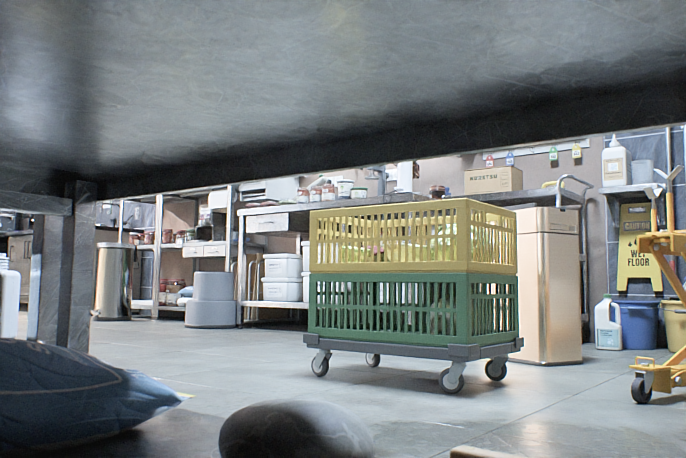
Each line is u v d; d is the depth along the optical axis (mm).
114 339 3458
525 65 508
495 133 648
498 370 2046
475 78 540
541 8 405
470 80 546
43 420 630
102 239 6024
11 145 826
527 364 2535
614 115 577
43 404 642
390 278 1930
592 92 575
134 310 6271
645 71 519
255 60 503
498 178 3652
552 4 399
